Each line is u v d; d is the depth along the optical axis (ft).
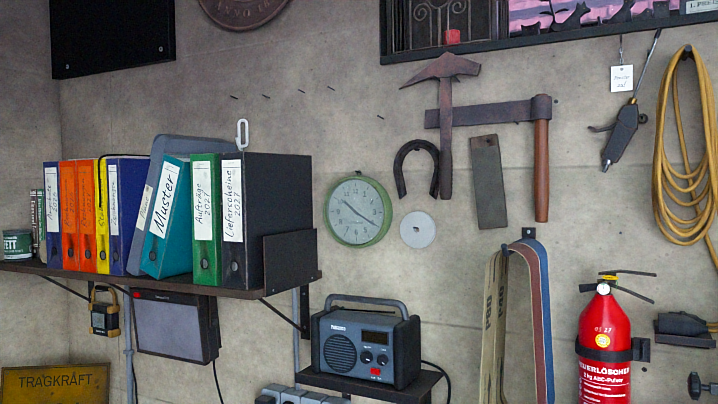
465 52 4.059
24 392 5.928
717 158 3.207
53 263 5.154
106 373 6.034
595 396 3.431
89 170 4.833
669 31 3.451
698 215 3.268
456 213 4.185
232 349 5.361
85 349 6.501
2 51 5.956
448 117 4.003
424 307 4.347
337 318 4.231
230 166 4.031
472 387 4.180
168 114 5.659
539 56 3.841
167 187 4.363
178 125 5.595
